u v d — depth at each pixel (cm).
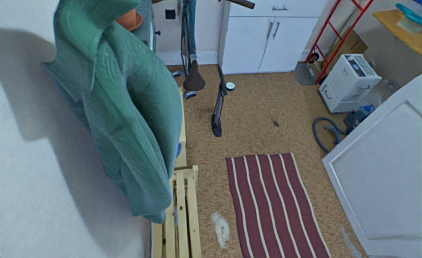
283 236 163.8
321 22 243.0
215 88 243.2
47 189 39.3
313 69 275.6
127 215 89.8
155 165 44.9
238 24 202.6
